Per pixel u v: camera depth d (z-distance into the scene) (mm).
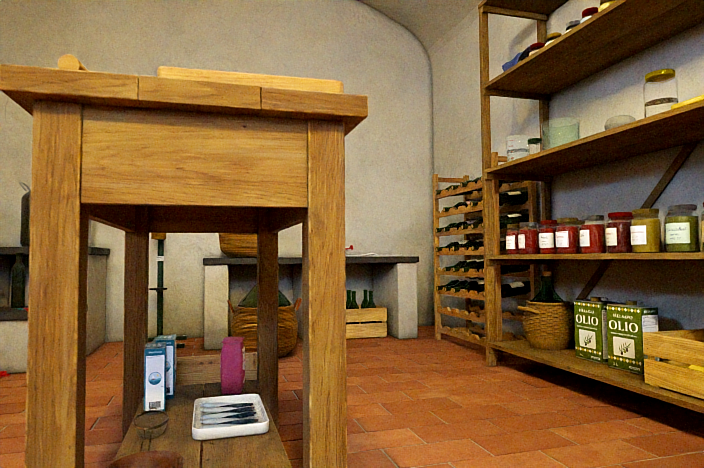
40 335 657
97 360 2678
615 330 1863
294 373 2340
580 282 2399
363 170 3830
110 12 3381
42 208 665
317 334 760
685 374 1492
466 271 2907
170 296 3398
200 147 732
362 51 3877
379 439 1482
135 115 709
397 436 1506
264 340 1504
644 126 1609
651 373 1606
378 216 3847
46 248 664
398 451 1392
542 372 2318
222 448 979
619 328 1847
